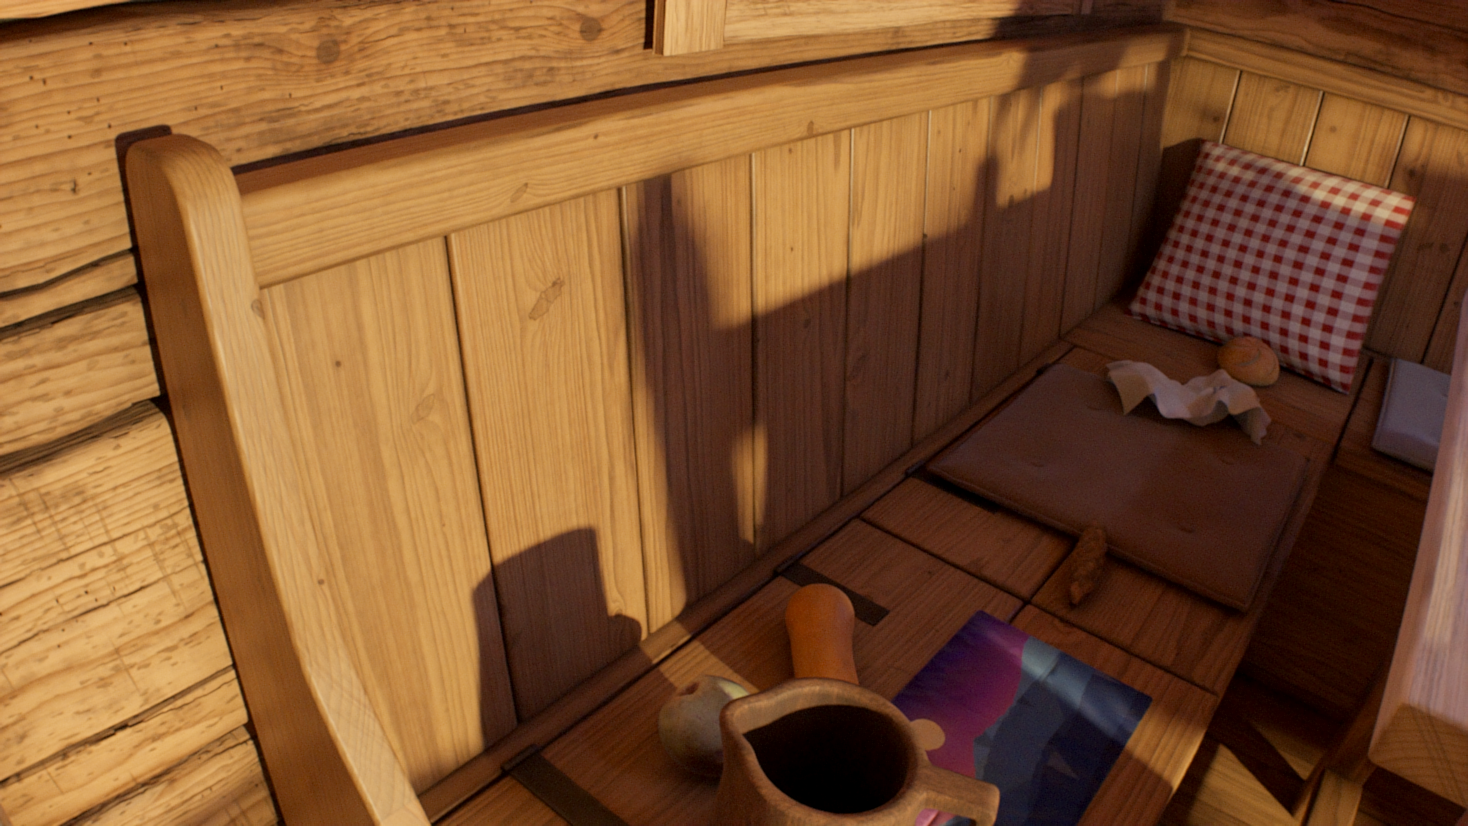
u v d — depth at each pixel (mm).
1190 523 1020
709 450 844
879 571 951
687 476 829
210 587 579
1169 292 1510
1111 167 1458
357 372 559
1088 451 1118
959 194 1081
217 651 597
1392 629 1283
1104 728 782
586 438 723
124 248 469
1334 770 1177
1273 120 1544
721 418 845
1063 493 1039
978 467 1077
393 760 539
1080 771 741
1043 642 872
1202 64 1595
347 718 524
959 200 1085
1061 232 1354
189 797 620
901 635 873
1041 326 1380
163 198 419
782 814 491
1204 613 919
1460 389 708
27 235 426
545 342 668
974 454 1102
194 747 608
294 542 490
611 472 754
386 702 636
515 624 714
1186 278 1497
